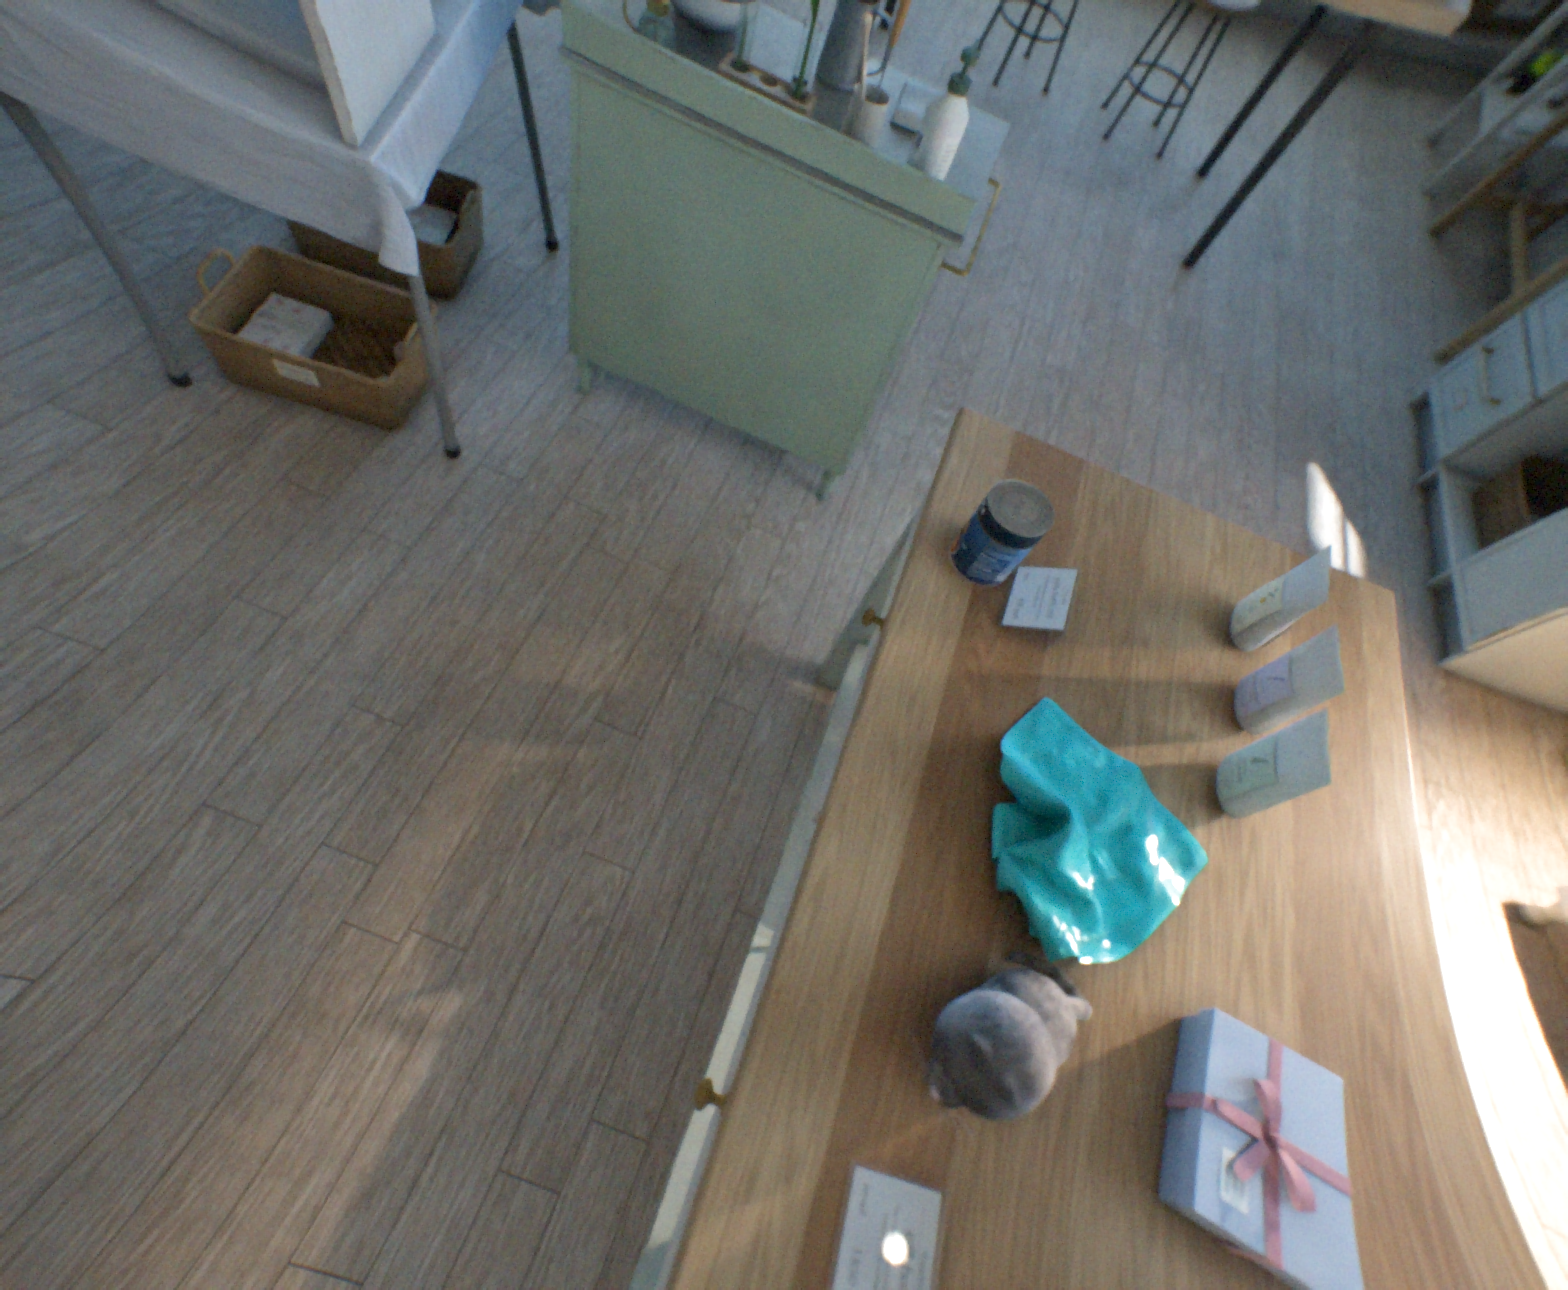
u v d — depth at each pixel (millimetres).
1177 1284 728
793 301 1667
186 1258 1183
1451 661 2356
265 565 1666
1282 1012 874
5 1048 1246
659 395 2161
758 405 1915
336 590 1677
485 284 2195
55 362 1774
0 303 1810
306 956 1360
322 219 1355
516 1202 1274
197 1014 1293
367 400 1812
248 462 1768
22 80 1299
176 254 1985
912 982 791
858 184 1438
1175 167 3498
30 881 1334
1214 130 3735
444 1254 1229
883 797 878
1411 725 2249
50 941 1304
